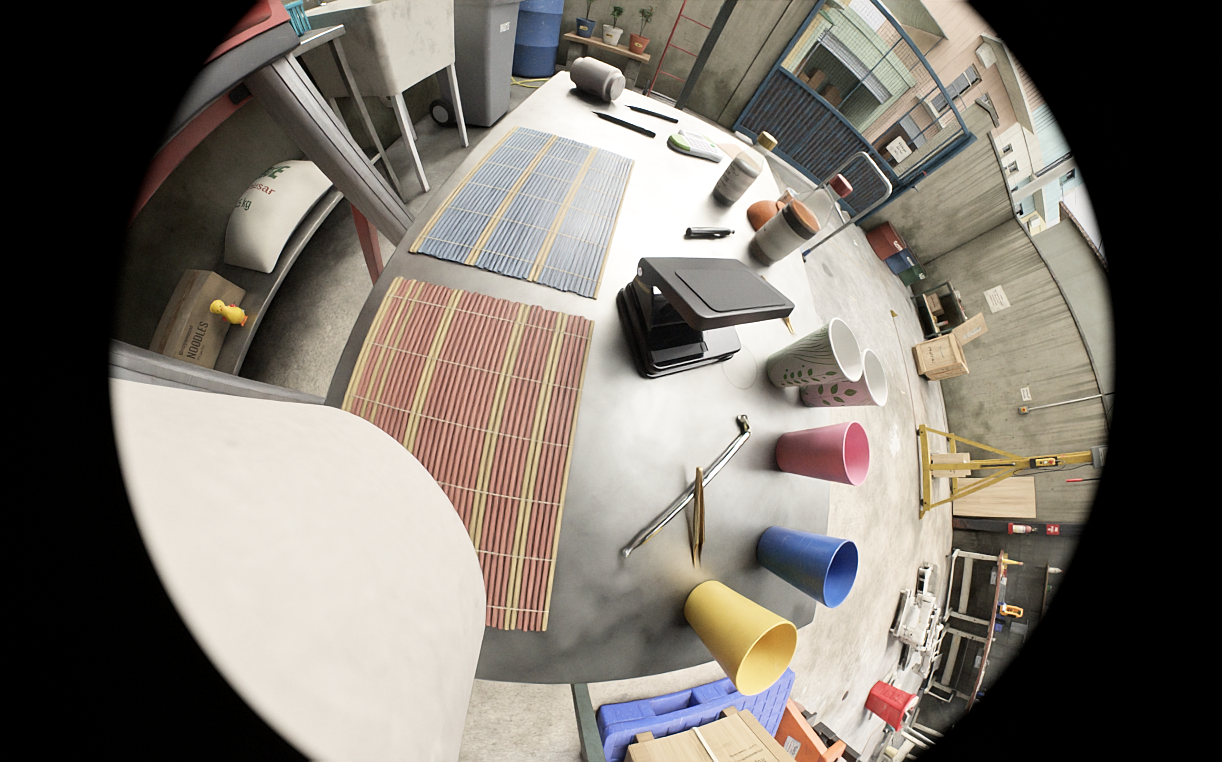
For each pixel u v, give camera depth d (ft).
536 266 0.872
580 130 1.239
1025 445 3.885
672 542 0.724
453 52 2.189
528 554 0.598
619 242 1.020
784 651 0.413
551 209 0.968
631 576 0.657
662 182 1.256
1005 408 5.119
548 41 4.577
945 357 6.154
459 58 2.690
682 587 0.680
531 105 1.226
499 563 0.568
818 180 8.421
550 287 0.871
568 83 1.460
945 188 5.834
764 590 0.741
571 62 5.430
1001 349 5.609
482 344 0.742
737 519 0.806
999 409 5.397
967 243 7.216
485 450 0.656
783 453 0.891
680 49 4.935
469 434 0.656
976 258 6.799
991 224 5.562
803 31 3.745
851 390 0.805
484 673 0.434
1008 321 5.288
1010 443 4.579
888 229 8.410
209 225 0.996
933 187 6.152
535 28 4.066
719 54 5.324
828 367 0.740
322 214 1.821
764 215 1.312
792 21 3.598
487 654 0.463
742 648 0.390
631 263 1.002
